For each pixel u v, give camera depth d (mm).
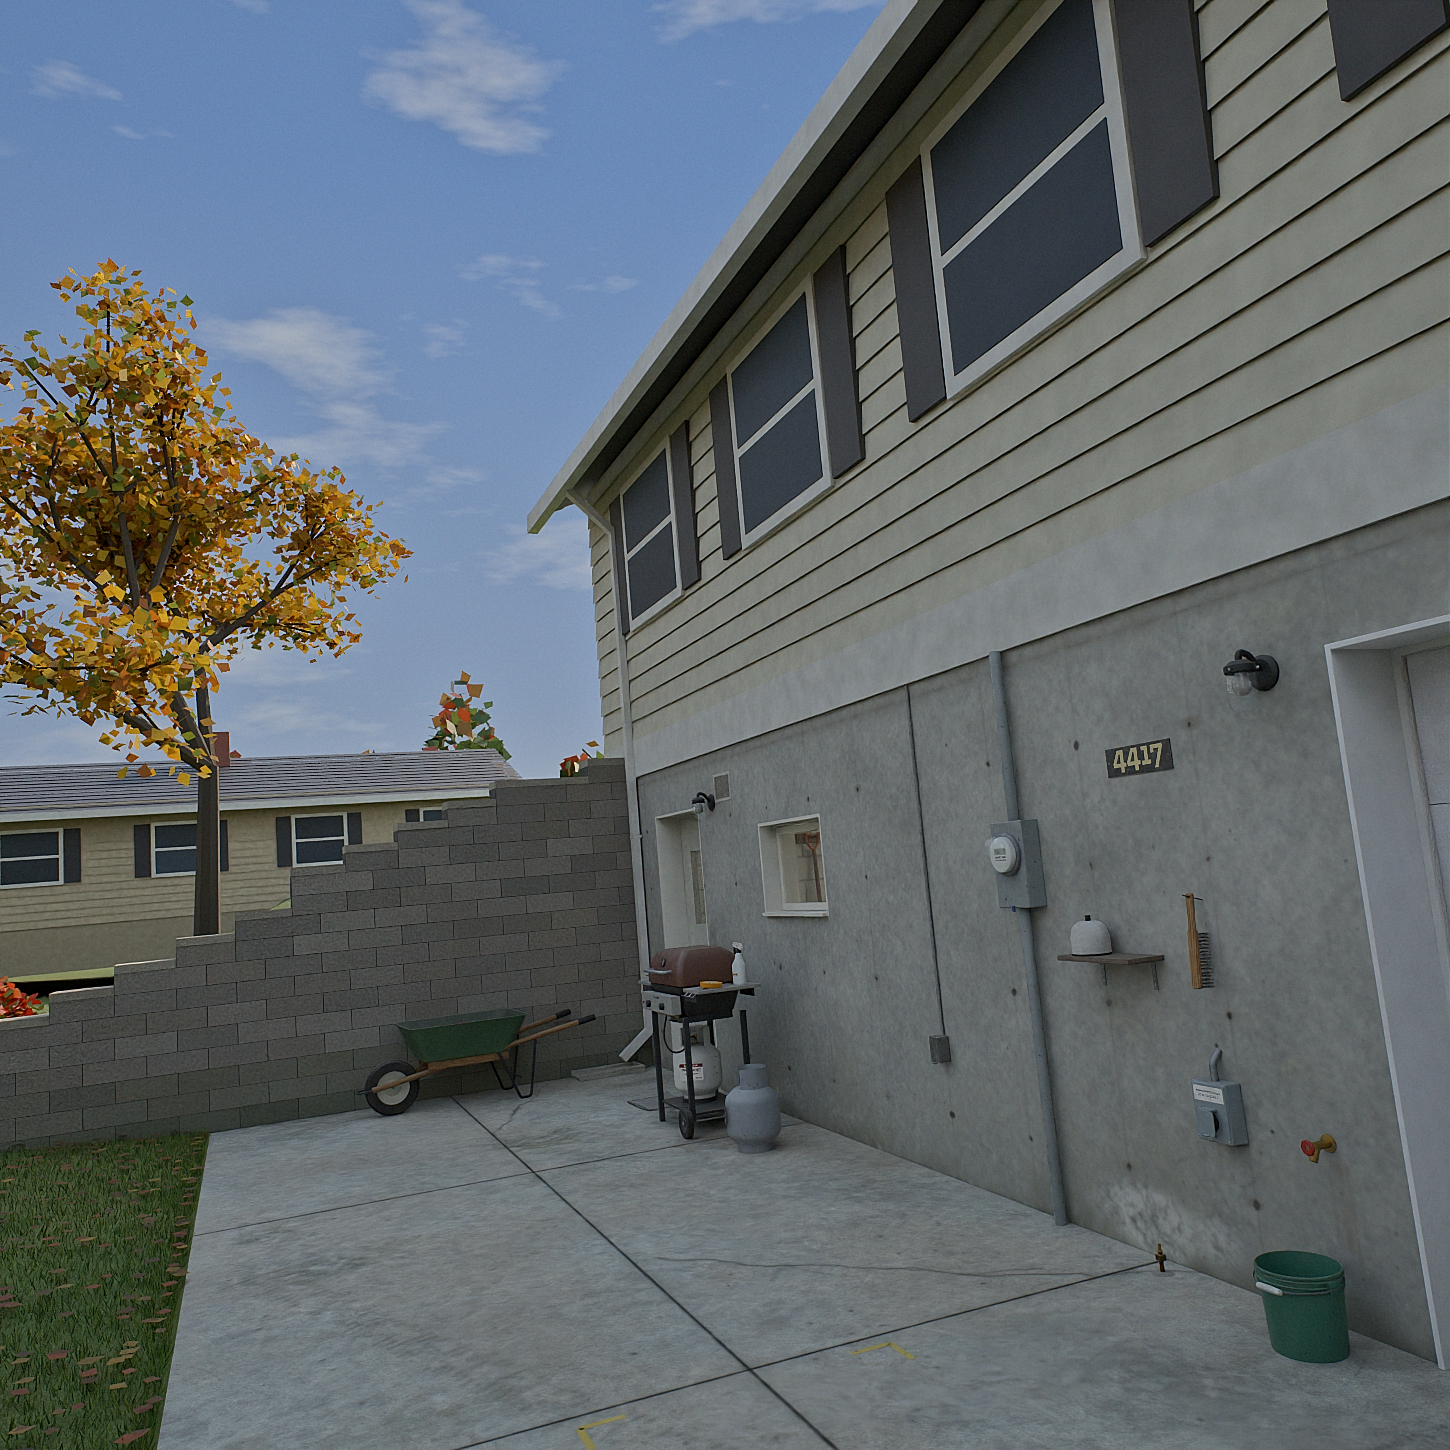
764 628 7407
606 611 10515
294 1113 8620
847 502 6326
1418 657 3599
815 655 6726
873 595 6091
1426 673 3575
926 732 5689
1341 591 3540
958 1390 3400
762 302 7246
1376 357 3410
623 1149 6751
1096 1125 4636
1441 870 3556
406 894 9148
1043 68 4665
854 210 6175
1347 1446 2945
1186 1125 4192
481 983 9278
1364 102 3414
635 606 9628
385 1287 4723
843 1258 4594
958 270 5237
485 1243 5188
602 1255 4880
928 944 5732
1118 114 4292
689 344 8043
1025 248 4796
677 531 8704
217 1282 4987
